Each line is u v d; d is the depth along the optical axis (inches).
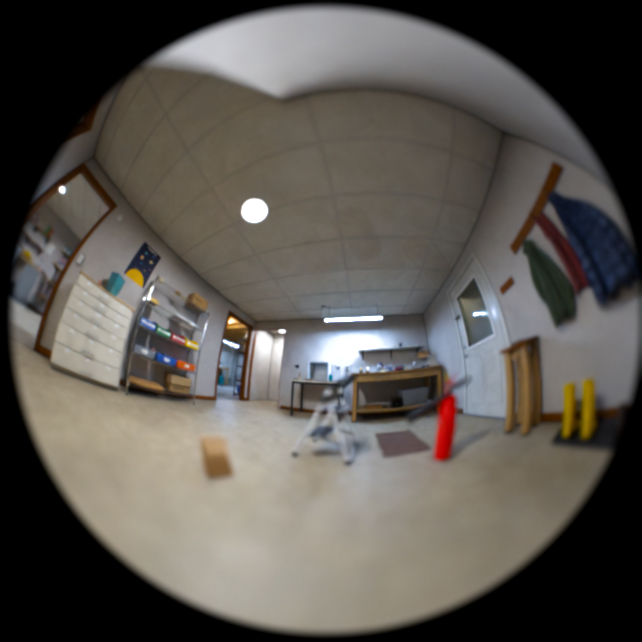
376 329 142.04
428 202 42.62
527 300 20.98
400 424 71.91
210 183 33.70
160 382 51.30
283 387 136.38
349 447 46.86
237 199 45.31
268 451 37.37
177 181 24.73
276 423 75.60
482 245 42.25
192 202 38.49
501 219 23.70
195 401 70.85
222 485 13.18
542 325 13.85
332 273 94.76
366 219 57.85
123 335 25.28
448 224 49.10
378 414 110.77
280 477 23.13
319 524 8.63
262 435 51.73
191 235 56.41
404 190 40.96
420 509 8.08
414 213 49.90
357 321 148.91
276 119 16.18
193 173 25.57
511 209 15.91
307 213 56.56
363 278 97.48
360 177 39.49
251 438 45.32
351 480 23.55
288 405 128.47
